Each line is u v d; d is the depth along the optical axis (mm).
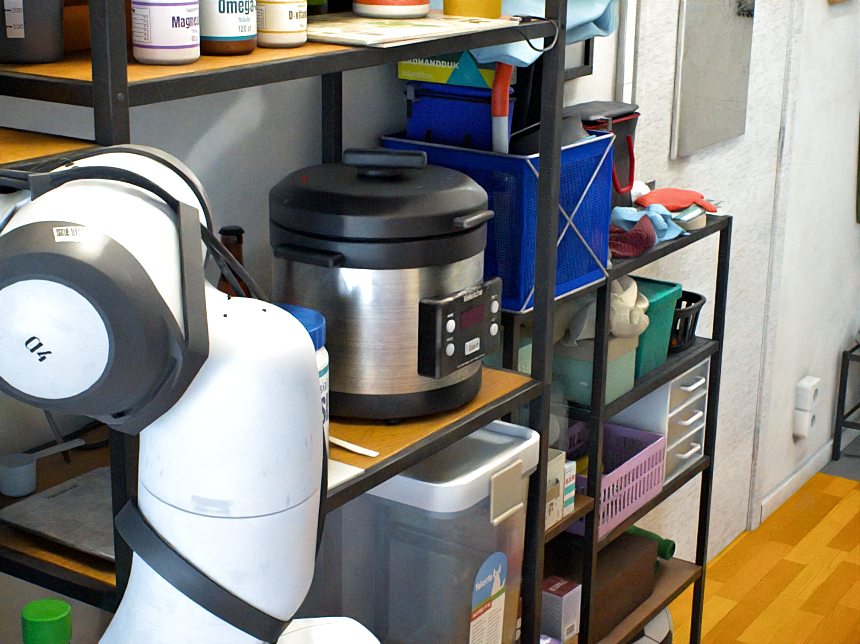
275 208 1873
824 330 4370
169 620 908
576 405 2583
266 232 2123
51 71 1370
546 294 2022
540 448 2085
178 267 845
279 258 1835
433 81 2255
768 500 4169
